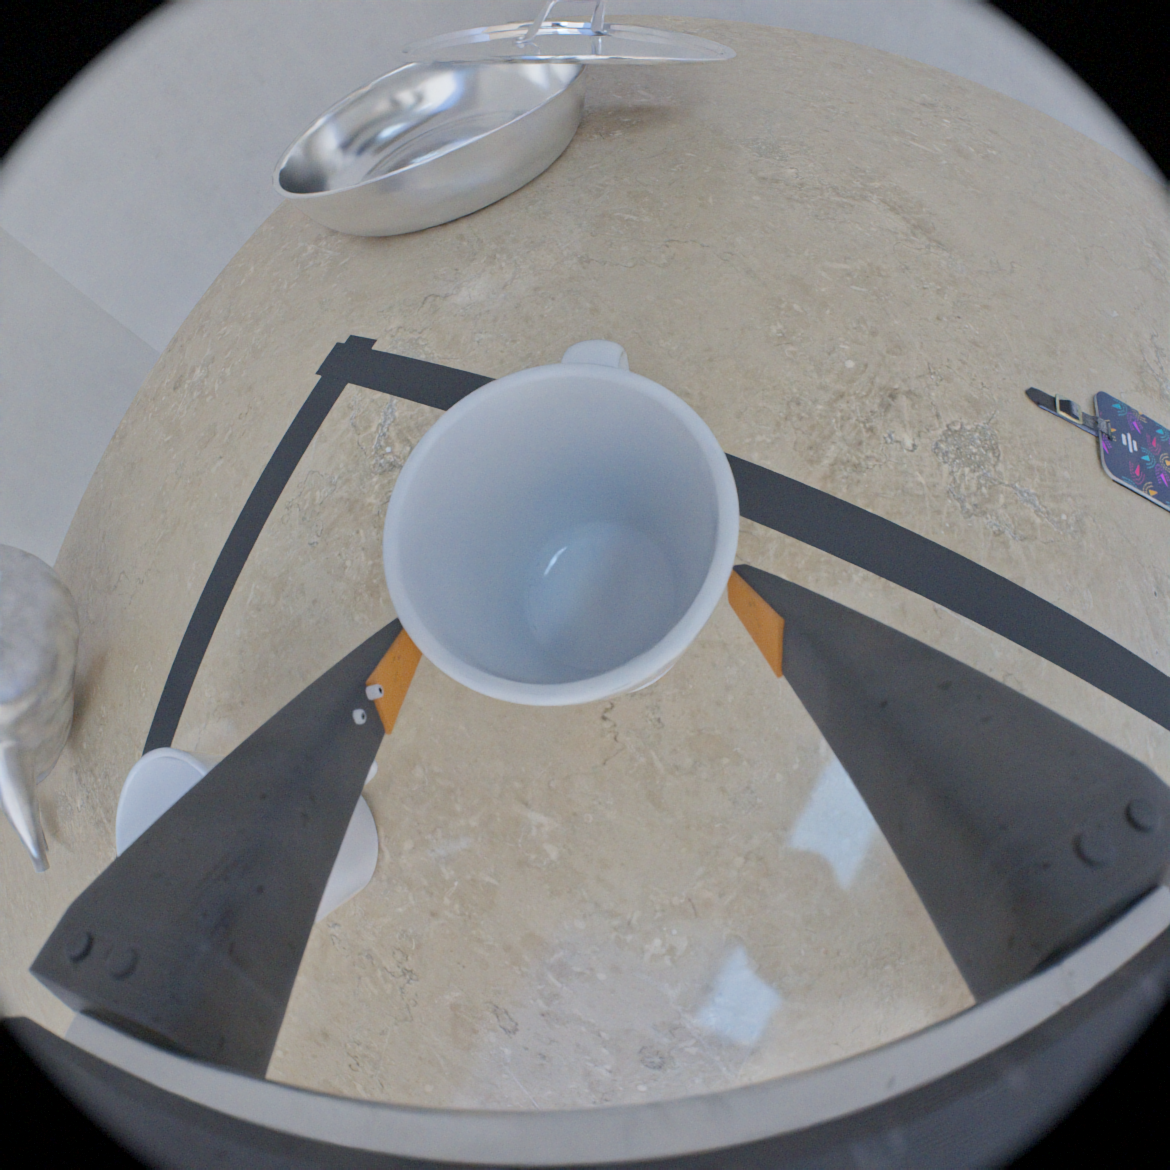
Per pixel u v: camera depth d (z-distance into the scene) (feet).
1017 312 0.704
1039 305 0.698
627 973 0.594
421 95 1.101
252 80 1.210
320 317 1.017
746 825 0.619
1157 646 0.520
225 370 1.055
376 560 0.817
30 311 0.991
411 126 1.165
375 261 1.032
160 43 0.769
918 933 0.526
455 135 1.142
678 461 0.427
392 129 1.152
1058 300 0.691
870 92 0.943
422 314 0.943
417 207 0.882
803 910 0.573
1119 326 0.647
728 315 0.807
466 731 0.720
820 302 0.782
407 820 0.704
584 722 0.693
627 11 2.075
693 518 0.469
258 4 0.947
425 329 0.929
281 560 0.861
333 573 0.829
